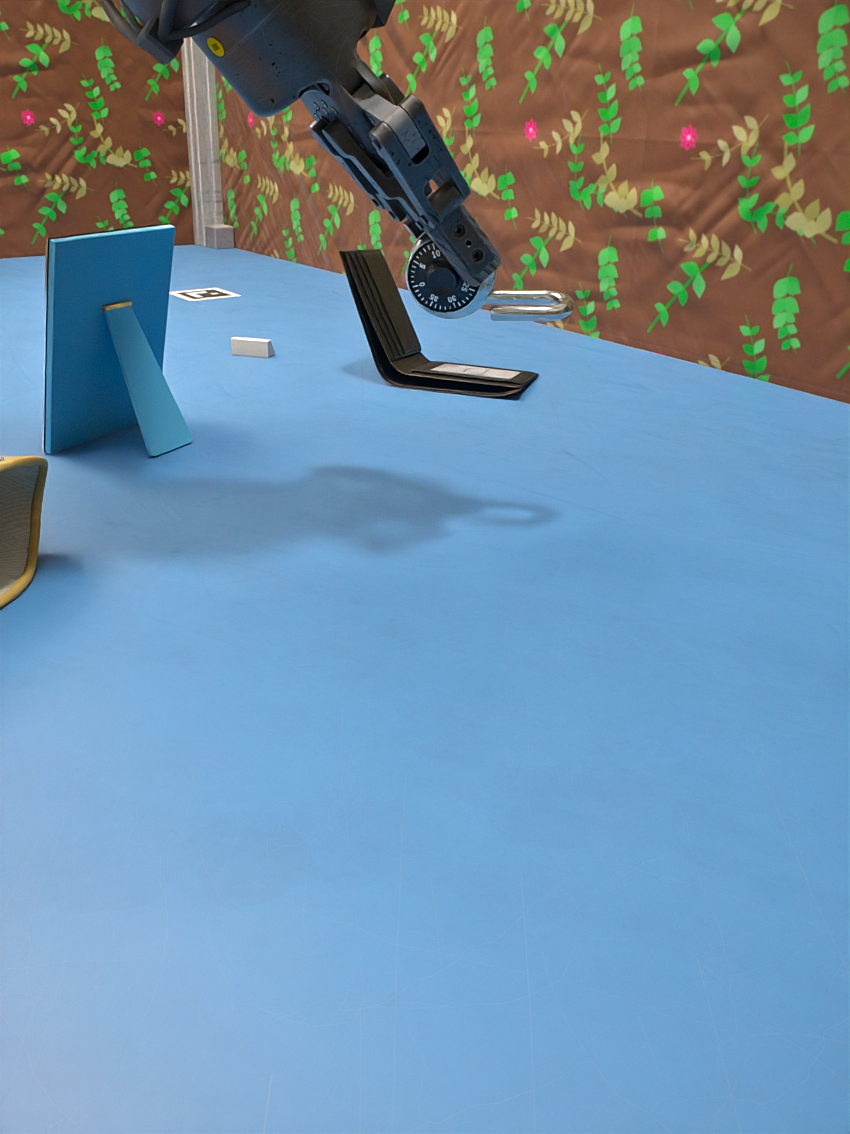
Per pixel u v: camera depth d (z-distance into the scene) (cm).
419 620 43.1
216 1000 24.3
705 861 29.4
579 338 99.4
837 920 27.3
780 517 55.6
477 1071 22.7
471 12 101.7
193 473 59.6
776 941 26.5
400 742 34.7
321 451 64.0
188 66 148.1
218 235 155.3
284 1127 21.2
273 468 60.7
